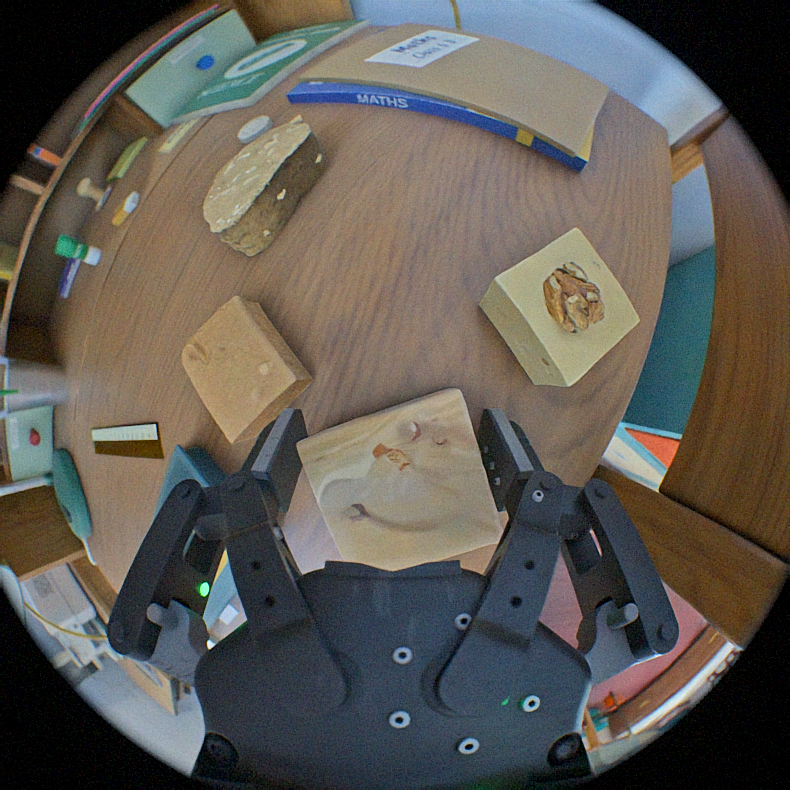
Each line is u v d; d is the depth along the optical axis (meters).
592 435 0.116
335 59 0.112
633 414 0.298
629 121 0.097
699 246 0.205
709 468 0.055
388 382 0.129
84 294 0.177
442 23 0.120
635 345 0.111
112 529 0.173
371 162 0.129
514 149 0.117
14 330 0.121
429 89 0.104
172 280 0.149
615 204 0.109
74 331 0.181
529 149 0.115
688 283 0.234
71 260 0.174
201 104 0.140
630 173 0.104
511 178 0.118
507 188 0.119
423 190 0.125
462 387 0.125
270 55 0.130
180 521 0.054
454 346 0.125
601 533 0.052
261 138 0.103
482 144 0.119
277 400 0.118
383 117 0.127
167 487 0.126
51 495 0.196
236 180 0.104
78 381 0.178
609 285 0.082
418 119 0.124
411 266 0.127
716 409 0.061
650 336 0.109
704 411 0.069
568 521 0.065
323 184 0.132
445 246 0.124
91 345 0.170
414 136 0.125
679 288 0.257
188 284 0.146
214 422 0.143
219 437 0.142
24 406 0.112
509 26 0.091
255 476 0.076
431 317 0.126
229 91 0.134
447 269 0.125
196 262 0.145
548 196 0.116
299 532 0.137
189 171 0.150
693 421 0.074
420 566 0.052
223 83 0.138
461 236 0.123
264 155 0.102
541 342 0.087
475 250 0.123
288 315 0.135
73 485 0.168
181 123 0.159
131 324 0.156
